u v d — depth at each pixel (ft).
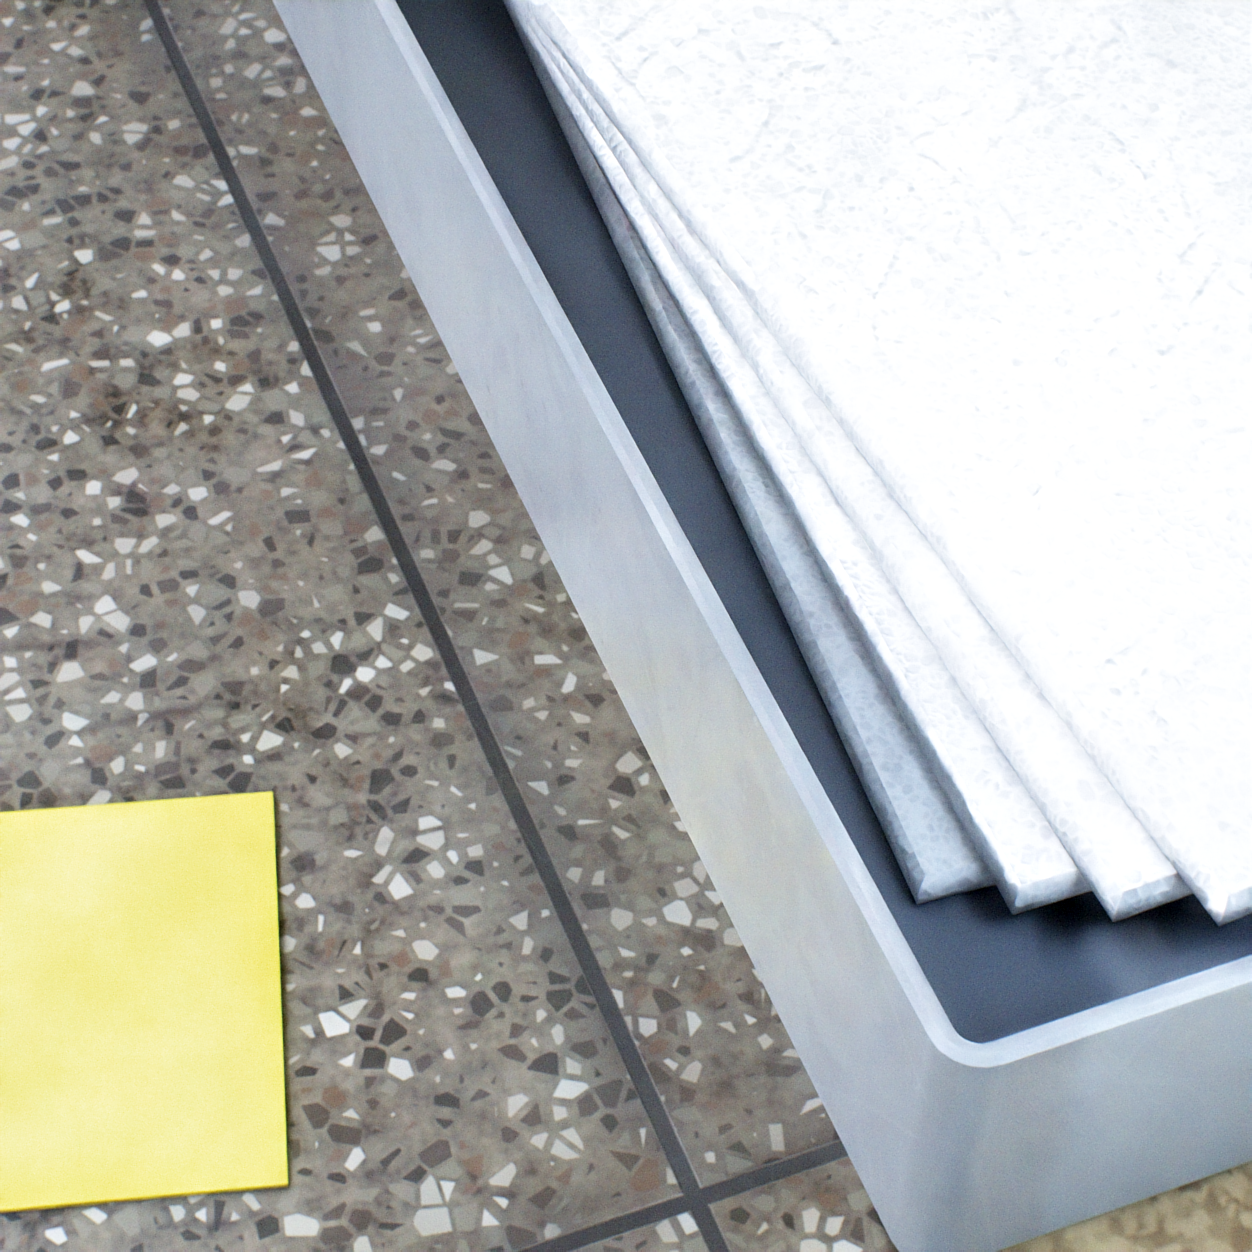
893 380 1.337
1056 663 1.226
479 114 1.579
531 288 1.270
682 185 1.426
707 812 1.223
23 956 2.001
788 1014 1.187
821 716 1.304
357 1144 1.912
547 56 1.558
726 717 1.155
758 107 1.465
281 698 2.162
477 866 2.063
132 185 2.543
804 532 1.341
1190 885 1.167
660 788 2.112
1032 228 1.409
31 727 2.139
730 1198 1.890
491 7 1.642
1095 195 1.426
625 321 1.473
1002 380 1.339
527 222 1.522
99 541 2.263
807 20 1.514
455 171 1.341
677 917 2.037
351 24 1.468
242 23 2.696
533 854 2.071
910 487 1.295
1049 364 1.346
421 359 2.405
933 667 1.275
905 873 1.238
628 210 1.484
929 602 1.274
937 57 1.496
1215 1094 1.099
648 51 1.493
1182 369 1.346
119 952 2.004
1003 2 1.528
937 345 1.353
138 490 2.300
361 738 2.138
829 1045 1.142
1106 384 1.338
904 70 1.488
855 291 1.376
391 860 2.065
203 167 2.560
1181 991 1.031
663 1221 1.878
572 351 1.242
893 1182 1.110
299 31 1.598
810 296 1.374
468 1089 1.941
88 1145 1.903
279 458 2.326
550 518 1.348
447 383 2.386
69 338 2.413
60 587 2.231
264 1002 1.979
